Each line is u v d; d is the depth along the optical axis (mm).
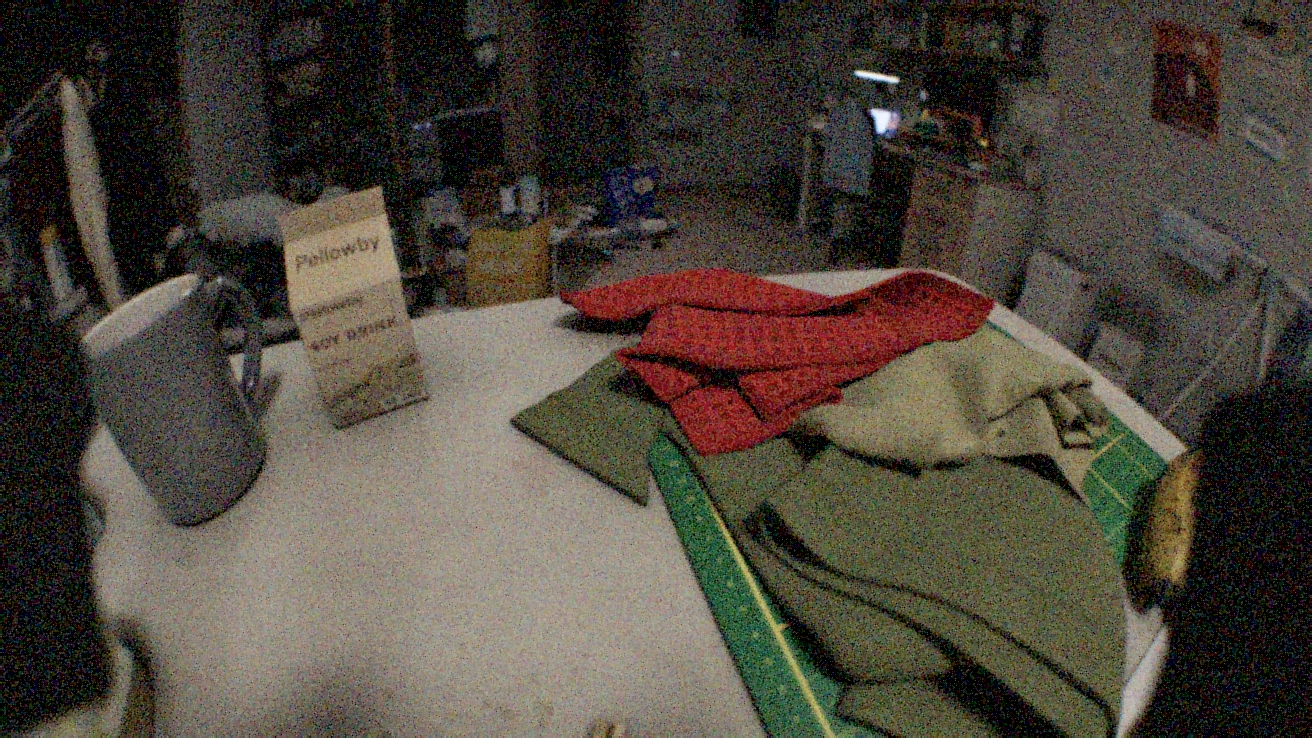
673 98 3583
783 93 3724
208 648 93
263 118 2312
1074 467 173
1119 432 195
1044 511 129
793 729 99
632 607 138
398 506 167
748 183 4206
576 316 305
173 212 667
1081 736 59
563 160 5102
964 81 1827
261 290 1483
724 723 104
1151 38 758
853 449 162
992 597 101
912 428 159
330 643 112
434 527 160
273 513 153
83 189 387
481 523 163
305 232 173
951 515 145
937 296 242
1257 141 456
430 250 1967
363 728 91
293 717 86
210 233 1736
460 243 2287
